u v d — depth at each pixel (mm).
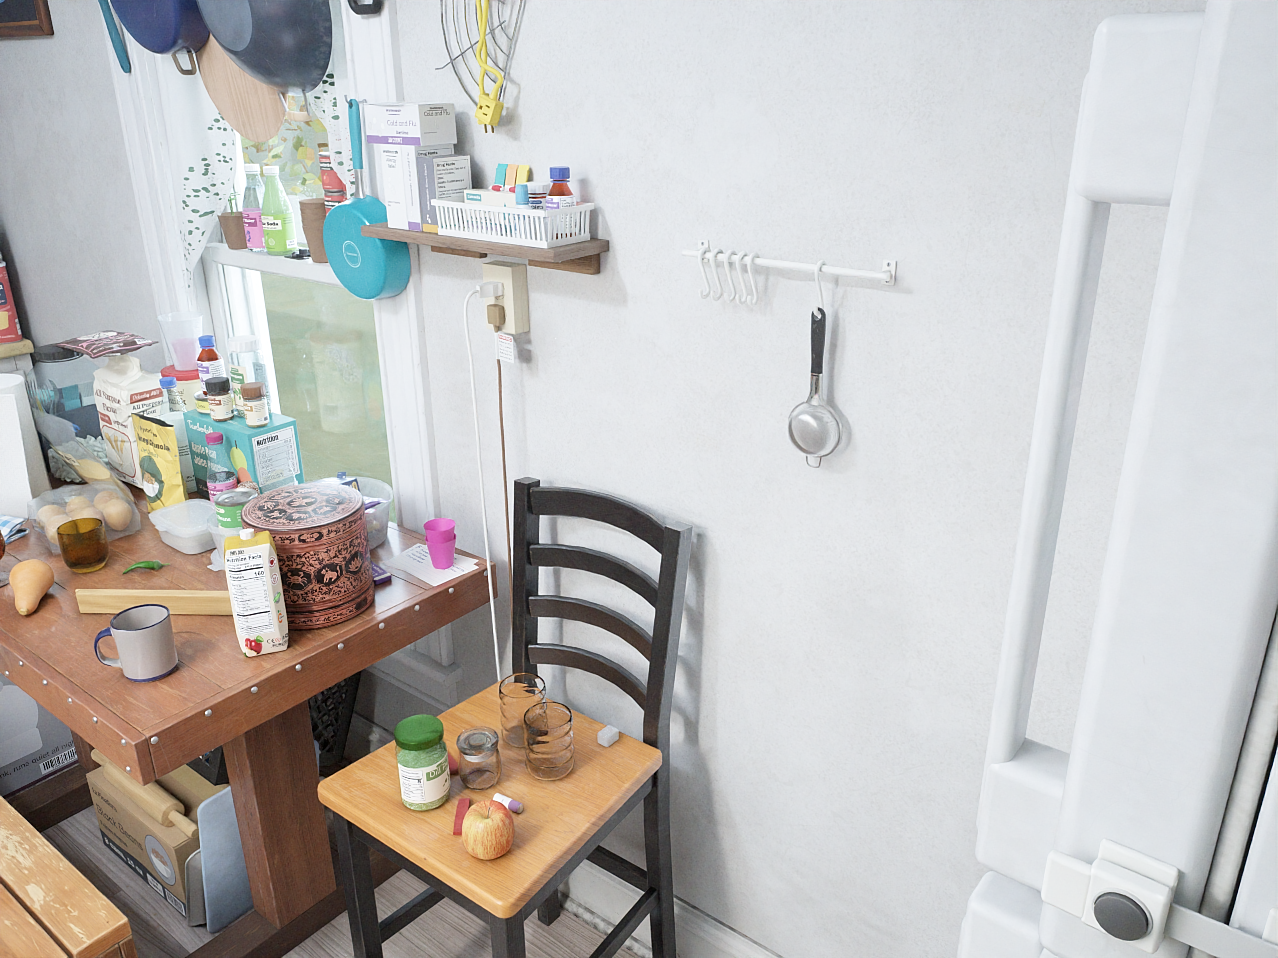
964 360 1289
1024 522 503
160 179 2346
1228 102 366
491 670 2135
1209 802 448
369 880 1691
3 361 3014
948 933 1583
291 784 1970
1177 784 453
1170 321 399
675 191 1486
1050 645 1332
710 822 1850
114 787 2242
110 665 1546
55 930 1512
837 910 1717
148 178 2369
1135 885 461
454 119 1676
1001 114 1173
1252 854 443
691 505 1649
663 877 1825
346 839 1635
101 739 1488
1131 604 442
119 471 2283
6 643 1660
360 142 1815
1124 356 1169
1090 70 425
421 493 2068
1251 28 355
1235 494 403
